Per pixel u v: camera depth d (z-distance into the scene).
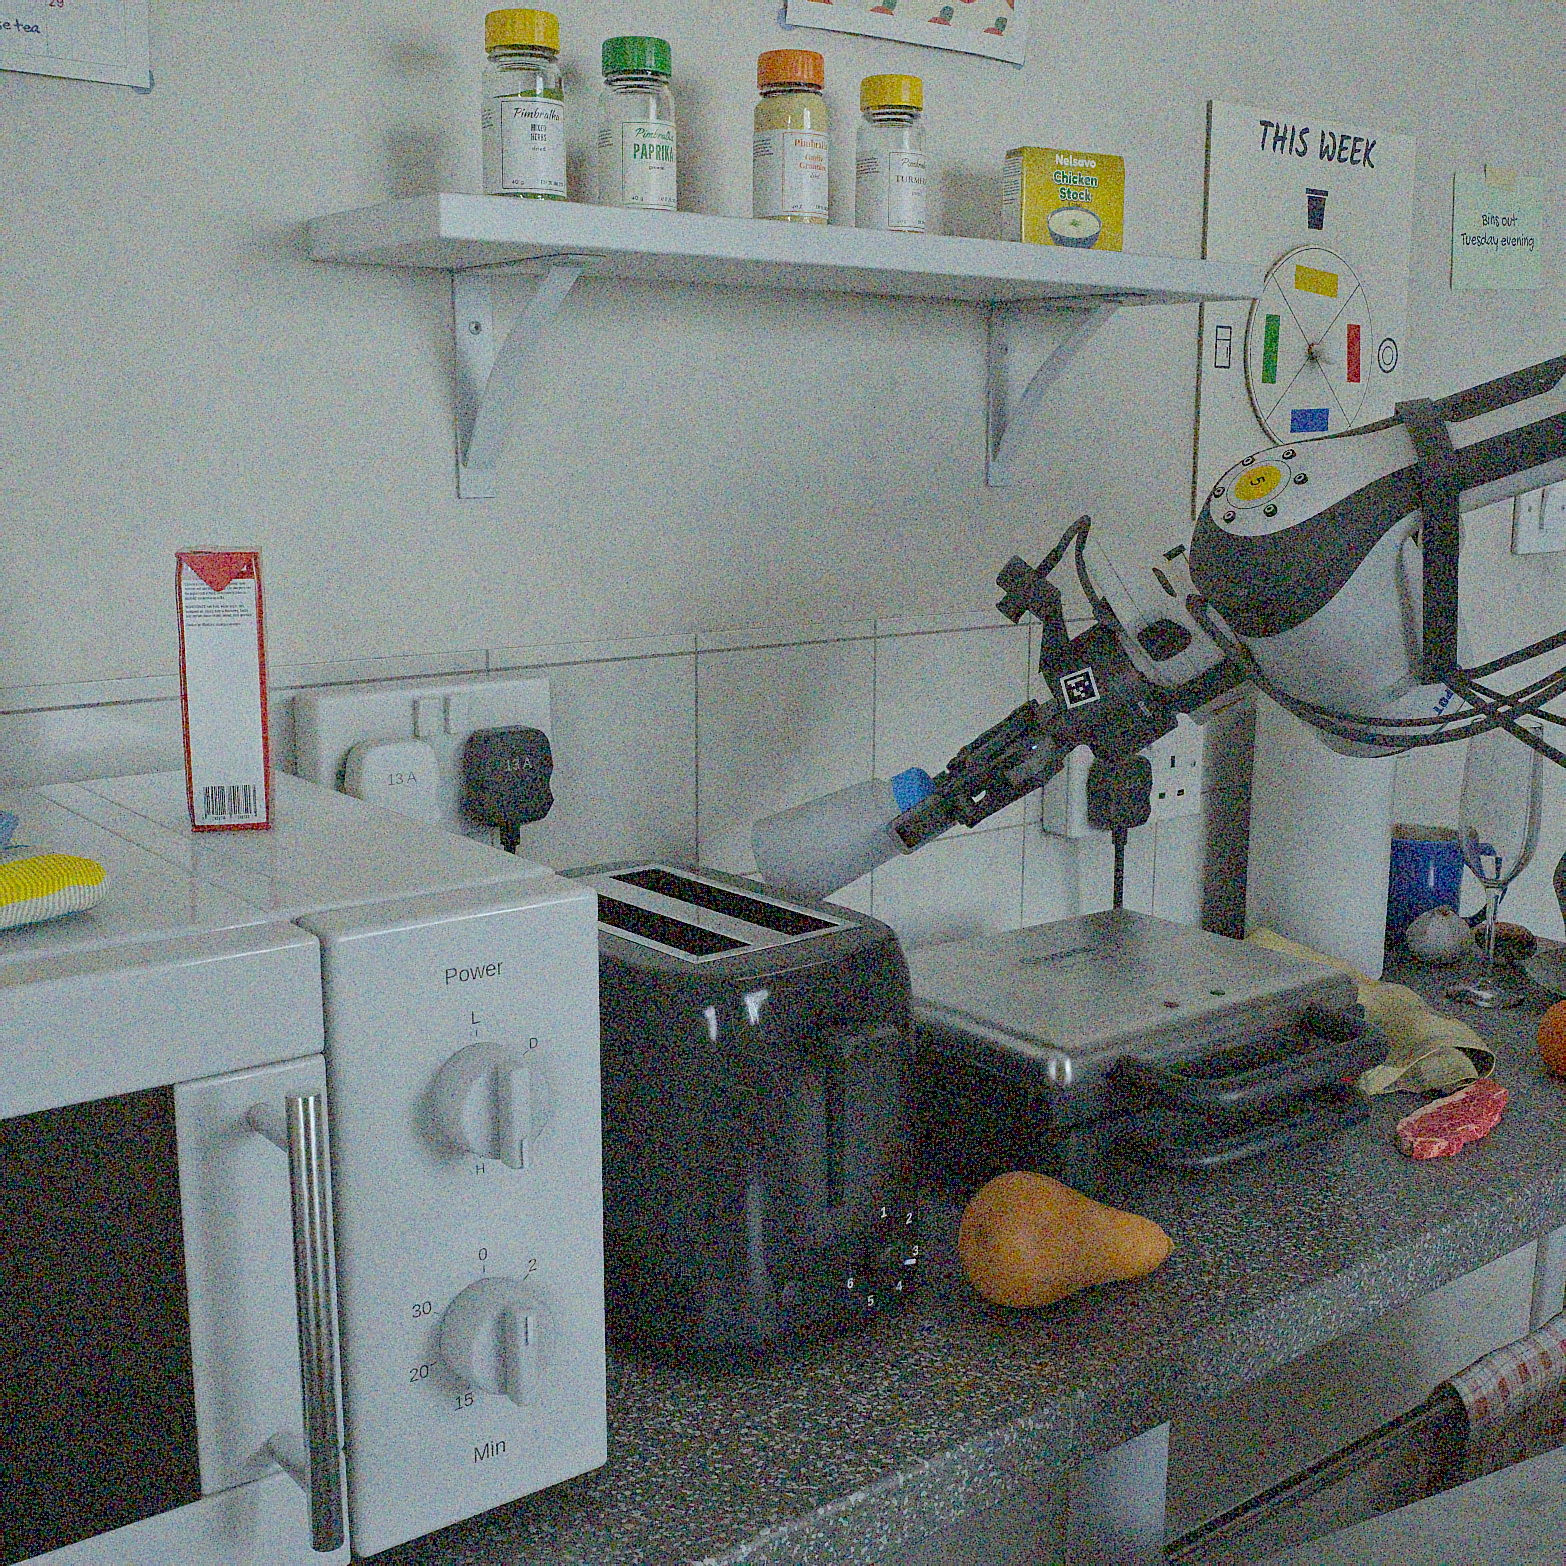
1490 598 1.747
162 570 0.967
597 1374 0.742
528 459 1.091
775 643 1.216
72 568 0.939
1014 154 1.205
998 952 1.173
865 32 1.184
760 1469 0.777
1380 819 1.442
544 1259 0.717
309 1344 0.611
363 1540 0.686
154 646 0.971
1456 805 1.764
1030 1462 0.824
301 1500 0.667
